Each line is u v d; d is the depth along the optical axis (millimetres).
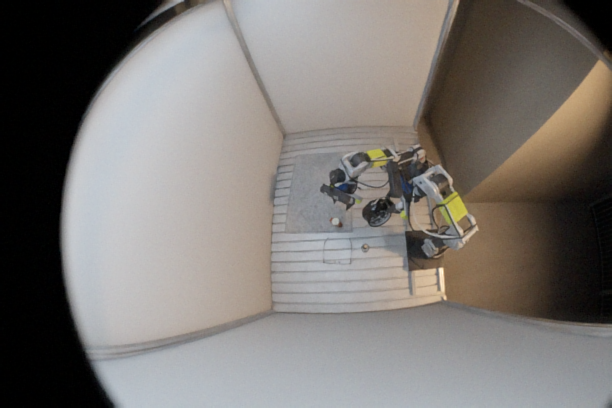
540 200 1833
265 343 409
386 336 490
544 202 1916
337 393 214
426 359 309
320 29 451
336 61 637
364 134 1109
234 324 511
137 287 171
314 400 191
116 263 119
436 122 2007
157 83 136
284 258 926
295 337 489
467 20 705
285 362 313
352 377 267
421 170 572
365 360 339
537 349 194
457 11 649
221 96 426
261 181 841
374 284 904
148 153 196
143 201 205
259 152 798
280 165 1054
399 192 528
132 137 130
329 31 468
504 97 828
